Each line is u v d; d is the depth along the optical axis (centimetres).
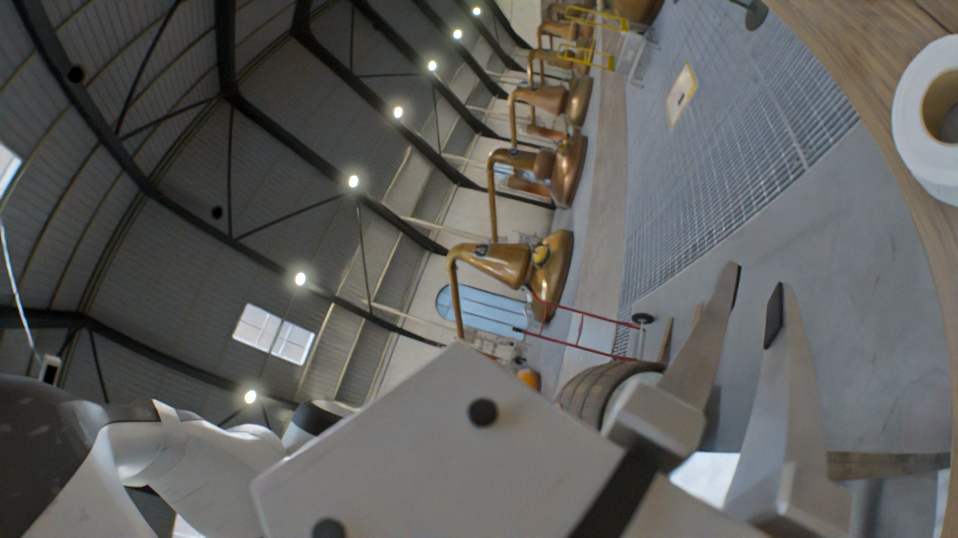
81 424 5.3
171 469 13.0
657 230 267.4
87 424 5.8
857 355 54.5
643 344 234.0
